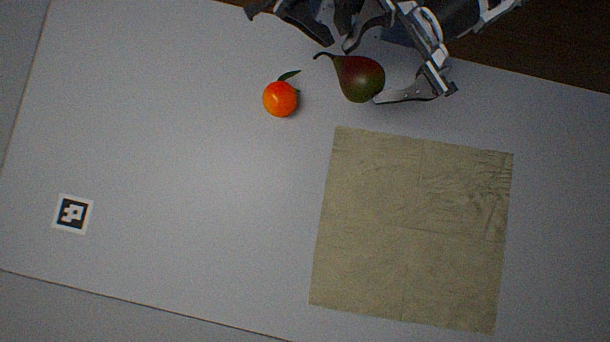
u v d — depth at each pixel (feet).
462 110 1.639
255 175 1.618
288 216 1.609
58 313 1.361
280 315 1.584
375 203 1.611
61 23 1.654
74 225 1.602
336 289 1.589
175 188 1.614
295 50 1.652
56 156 1.620
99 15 1.657
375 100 1.002
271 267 1.596
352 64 0.982
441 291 1.590
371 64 0.954
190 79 1.642
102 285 1.588
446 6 0.831
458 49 4.010
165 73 1.643
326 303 1.585
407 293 1.588
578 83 3.994
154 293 1.587
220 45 1.652
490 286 1.592
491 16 0.824
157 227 1.604
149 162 1.620
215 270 1.594
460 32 0.885
